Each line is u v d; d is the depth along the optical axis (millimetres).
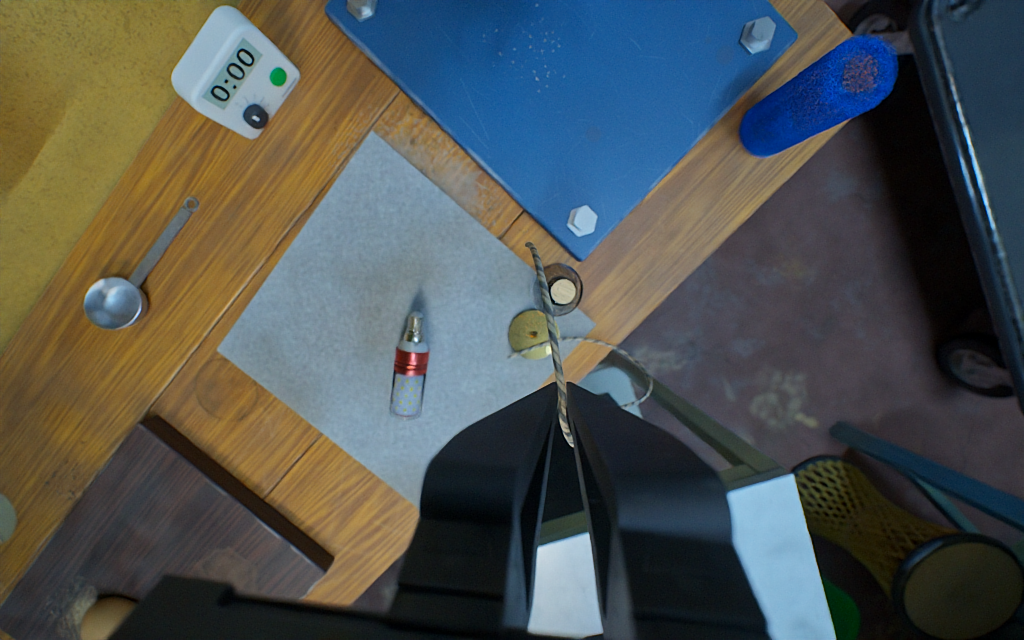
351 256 333
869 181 1074
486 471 71
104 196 338
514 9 284
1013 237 815
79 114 279
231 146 325
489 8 285
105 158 315
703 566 58
